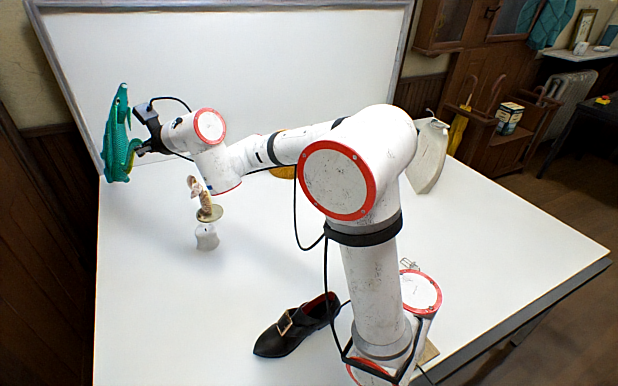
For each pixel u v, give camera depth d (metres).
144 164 1.554
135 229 1.102
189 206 1.217
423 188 1.306
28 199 1.199
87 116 1.233
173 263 0.987
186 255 1.016
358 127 0.394
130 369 0.730
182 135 0.656
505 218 1.241
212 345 0.783
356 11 1.513
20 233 1.074
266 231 1.122
